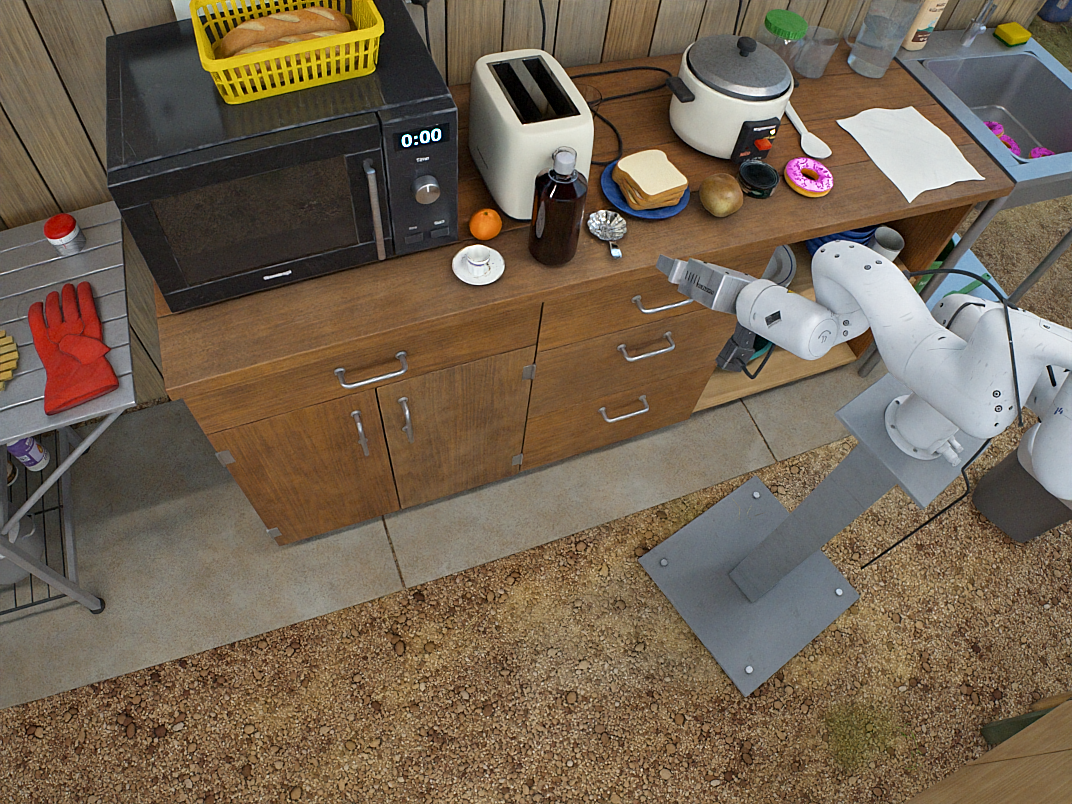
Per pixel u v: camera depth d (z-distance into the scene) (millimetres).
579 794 1640
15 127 1218
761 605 1895
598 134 1477
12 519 1326
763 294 967
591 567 1933
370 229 1170
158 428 2036
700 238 1344
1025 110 1958
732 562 1953
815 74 1675
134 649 1717
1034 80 1901
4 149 1244
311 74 1030
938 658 1856
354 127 991
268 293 1208
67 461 1242
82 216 1343
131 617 1757
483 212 1265
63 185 1364
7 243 1298
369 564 1886
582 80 1573
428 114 1017
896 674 1829
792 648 1840
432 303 1219
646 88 1576
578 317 1422
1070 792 929
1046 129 1912
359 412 1419
